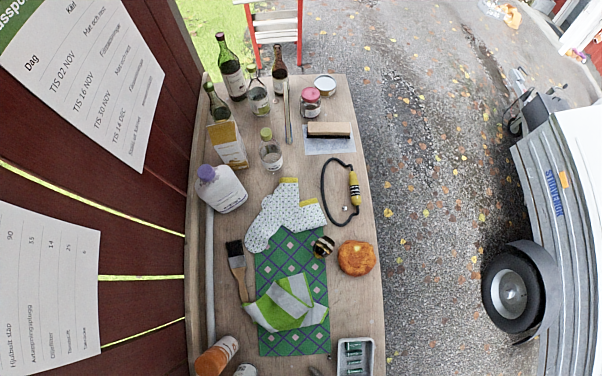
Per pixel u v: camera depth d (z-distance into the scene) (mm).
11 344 125
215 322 652
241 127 857
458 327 1264
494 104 1827
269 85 916
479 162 1633
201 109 808
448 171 1620
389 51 2031
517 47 2183
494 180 1582
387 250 1466
